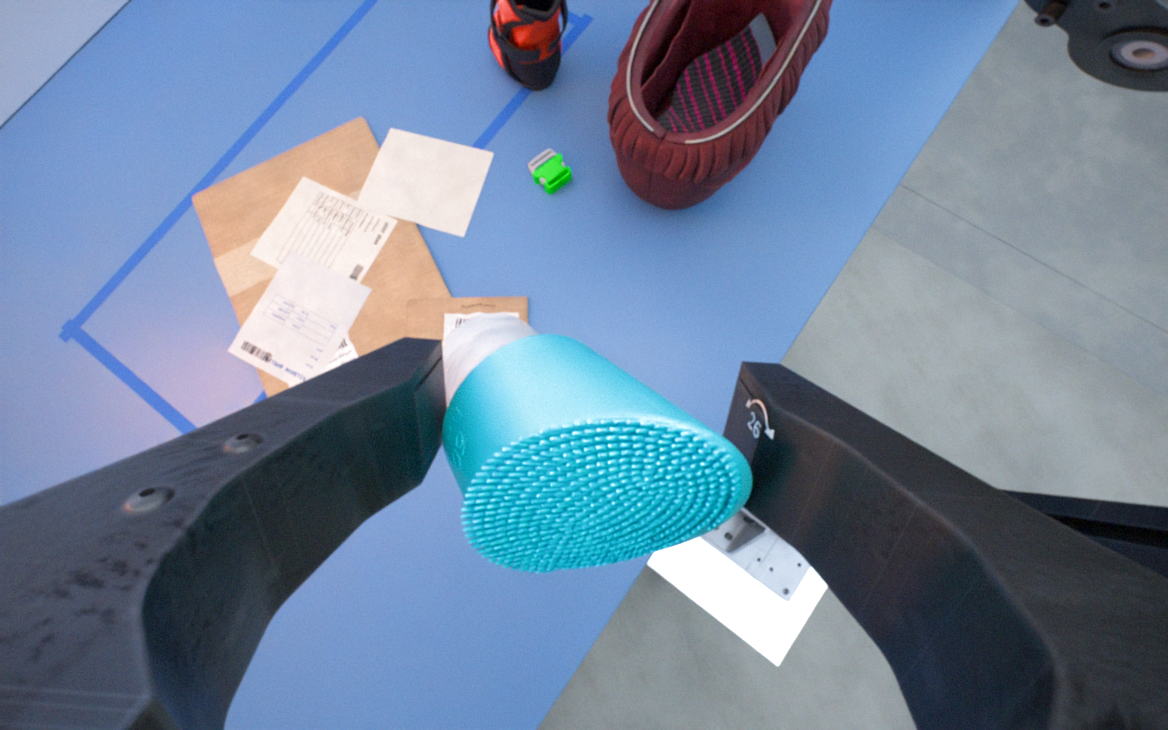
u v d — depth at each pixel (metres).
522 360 0.093
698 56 0.470
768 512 0.087
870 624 0.068
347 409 0.072
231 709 0.392
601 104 0.487
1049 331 1.166
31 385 0.454
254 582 0.060
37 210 0.490
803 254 0.448
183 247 0.475
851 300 1.201
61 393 0.451
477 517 0.084
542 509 0.083
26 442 0.443
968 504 0.059
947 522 0.056
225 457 0.058
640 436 0.074
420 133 0.489
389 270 0.456
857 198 0.456
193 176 0.491
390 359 0.088
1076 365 1.147
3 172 0.501
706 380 0.429
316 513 0.070
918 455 0.069
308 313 0.450
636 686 1.052
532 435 0.072
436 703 0.387
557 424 0.076
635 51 0.335
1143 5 0.179
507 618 0.397
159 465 0.056
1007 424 1.128
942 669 0.054
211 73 0.514
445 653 0.394
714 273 0.448
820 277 0.443
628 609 1.083
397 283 0.452
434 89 0.499
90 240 0.481
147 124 0.505
